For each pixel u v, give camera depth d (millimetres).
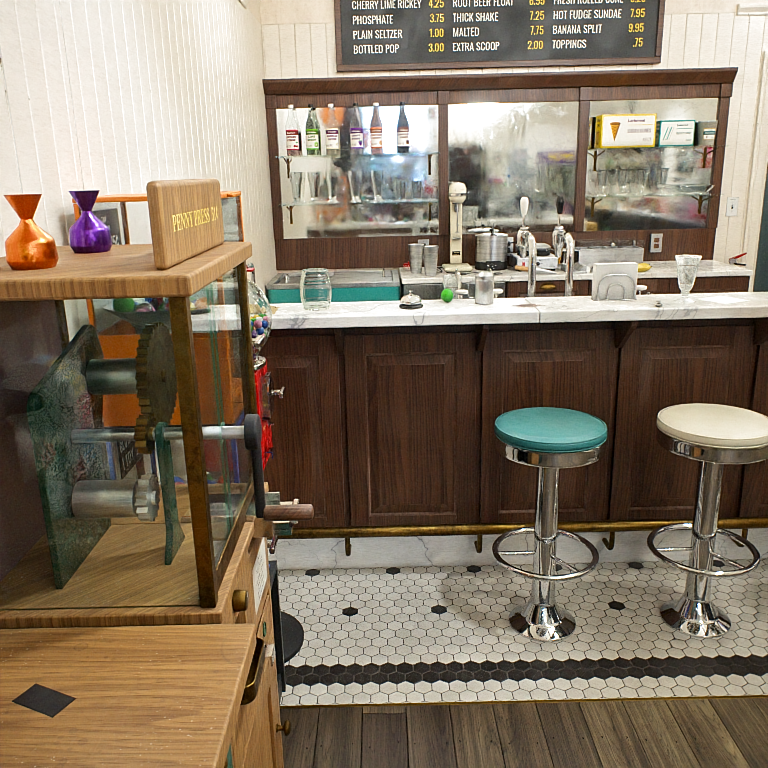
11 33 1388
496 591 2762
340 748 2027
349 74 4468
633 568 2896
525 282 4282
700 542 2451
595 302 2575
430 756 1991
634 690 2223
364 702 2200
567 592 2744
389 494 2851
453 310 2494
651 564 2922
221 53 3256
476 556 2936
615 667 2327
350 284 4279
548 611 2501
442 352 2695
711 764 1941
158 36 2323
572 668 2327
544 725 2092
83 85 1723
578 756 1979
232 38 3514
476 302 2600
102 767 803
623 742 2023
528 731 2071
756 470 2826
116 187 1922
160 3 2352
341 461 2811
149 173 2200
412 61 4426
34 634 1041
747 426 2267
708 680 2258
